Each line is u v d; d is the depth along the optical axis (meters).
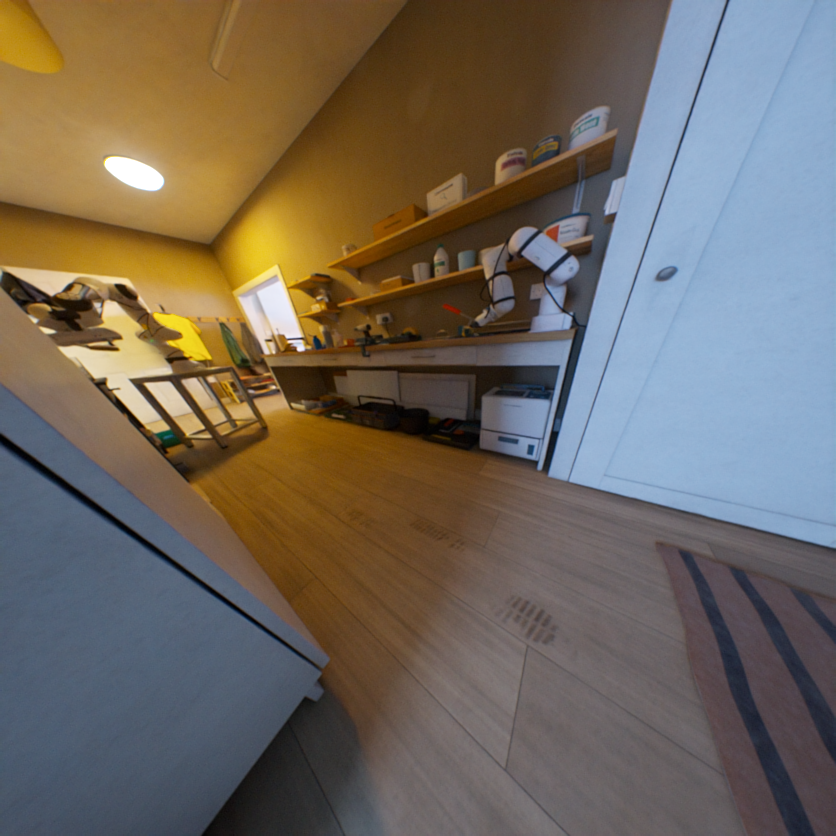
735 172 0.435
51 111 1.198
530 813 0.319
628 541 0.693
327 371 2.684
